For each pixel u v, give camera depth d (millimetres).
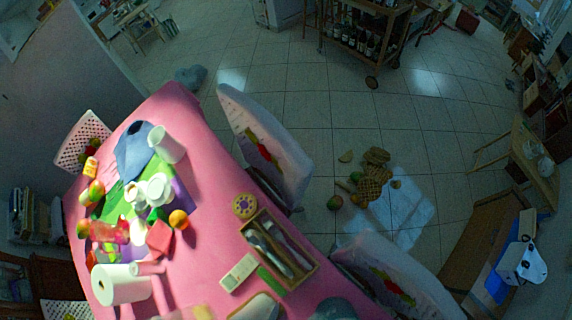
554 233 489
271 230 604
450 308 292
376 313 455
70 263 850
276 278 543
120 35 3413
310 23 2389
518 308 430
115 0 2766
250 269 541
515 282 485
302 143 1606
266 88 1891
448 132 1556
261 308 404
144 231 617
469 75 1882
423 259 1138
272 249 580
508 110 1625
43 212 824
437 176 1394
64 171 1151
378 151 1409
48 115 795
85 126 711
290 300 510
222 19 2688
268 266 523
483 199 1144
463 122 1591
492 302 546
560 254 346
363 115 1684
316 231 1310
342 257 609
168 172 722
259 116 557
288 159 502
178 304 498
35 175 812
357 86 1832
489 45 2251
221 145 739
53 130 895
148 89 2114
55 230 859
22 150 610
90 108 1167
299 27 2354
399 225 1271
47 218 851
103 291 331
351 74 1907
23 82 443
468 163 1408
